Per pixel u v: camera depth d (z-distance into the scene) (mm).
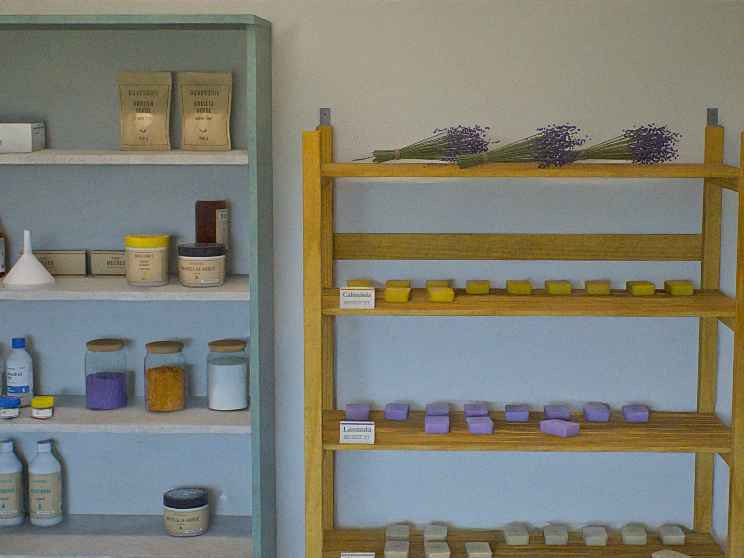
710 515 3299
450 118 3249
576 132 2981
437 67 3235
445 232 3284
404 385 3333
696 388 3314
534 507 3362
